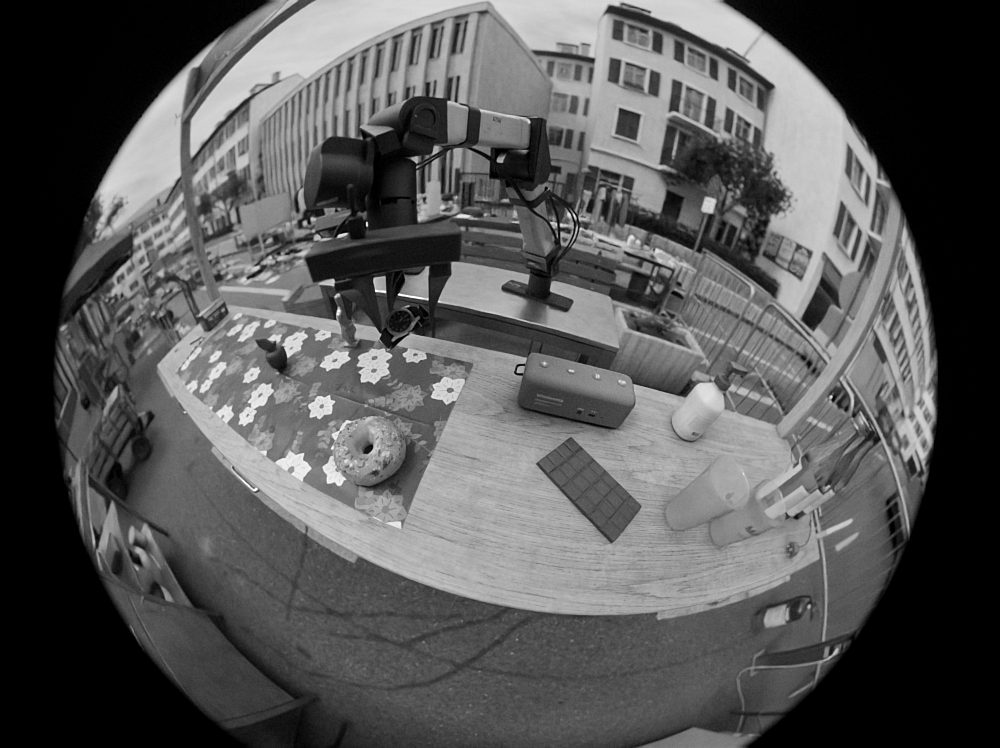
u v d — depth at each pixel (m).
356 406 0.391
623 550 0.261
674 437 0.402
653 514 0.296
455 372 0.473
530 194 0.370
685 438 0.391
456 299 0.616
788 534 0.214
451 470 0.334
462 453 0.355
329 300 0.717
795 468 0.197
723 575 0.205
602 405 0.368
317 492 0.277
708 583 0.203
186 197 0.243
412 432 0.370
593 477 0.334
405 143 0.156
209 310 0.499
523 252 0.549
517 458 0.357
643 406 0.454
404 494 0.299
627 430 0.408
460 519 0.286
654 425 0.420
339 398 0.398
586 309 0.651
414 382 0.445
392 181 0.185
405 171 0.188
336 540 0.237
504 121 0.228
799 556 0.165
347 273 0.163
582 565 0.249
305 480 0.283
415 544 0.255
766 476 0.325
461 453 0.355
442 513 0.289
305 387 0.406
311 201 0.147
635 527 0.283
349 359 0.473
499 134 0.239
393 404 0.404
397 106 0.130
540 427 0.401
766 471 0.335
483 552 0.258
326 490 0.281
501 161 0.326
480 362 0.501
